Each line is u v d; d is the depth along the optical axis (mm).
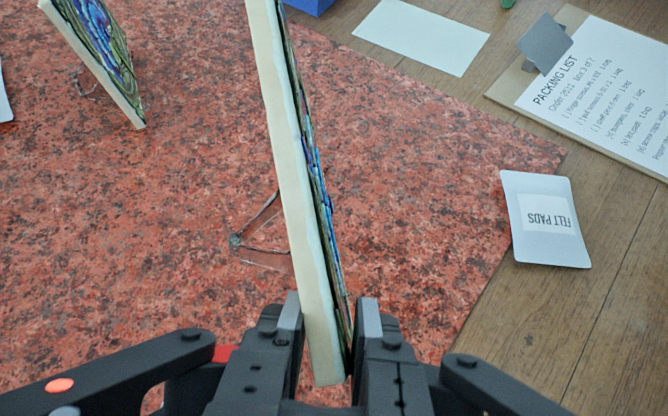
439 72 684
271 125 178
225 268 505
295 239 169
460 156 601
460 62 695
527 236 529
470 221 551
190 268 503
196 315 477
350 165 586
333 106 636
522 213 541
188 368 130
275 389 105
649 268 534
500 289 512
